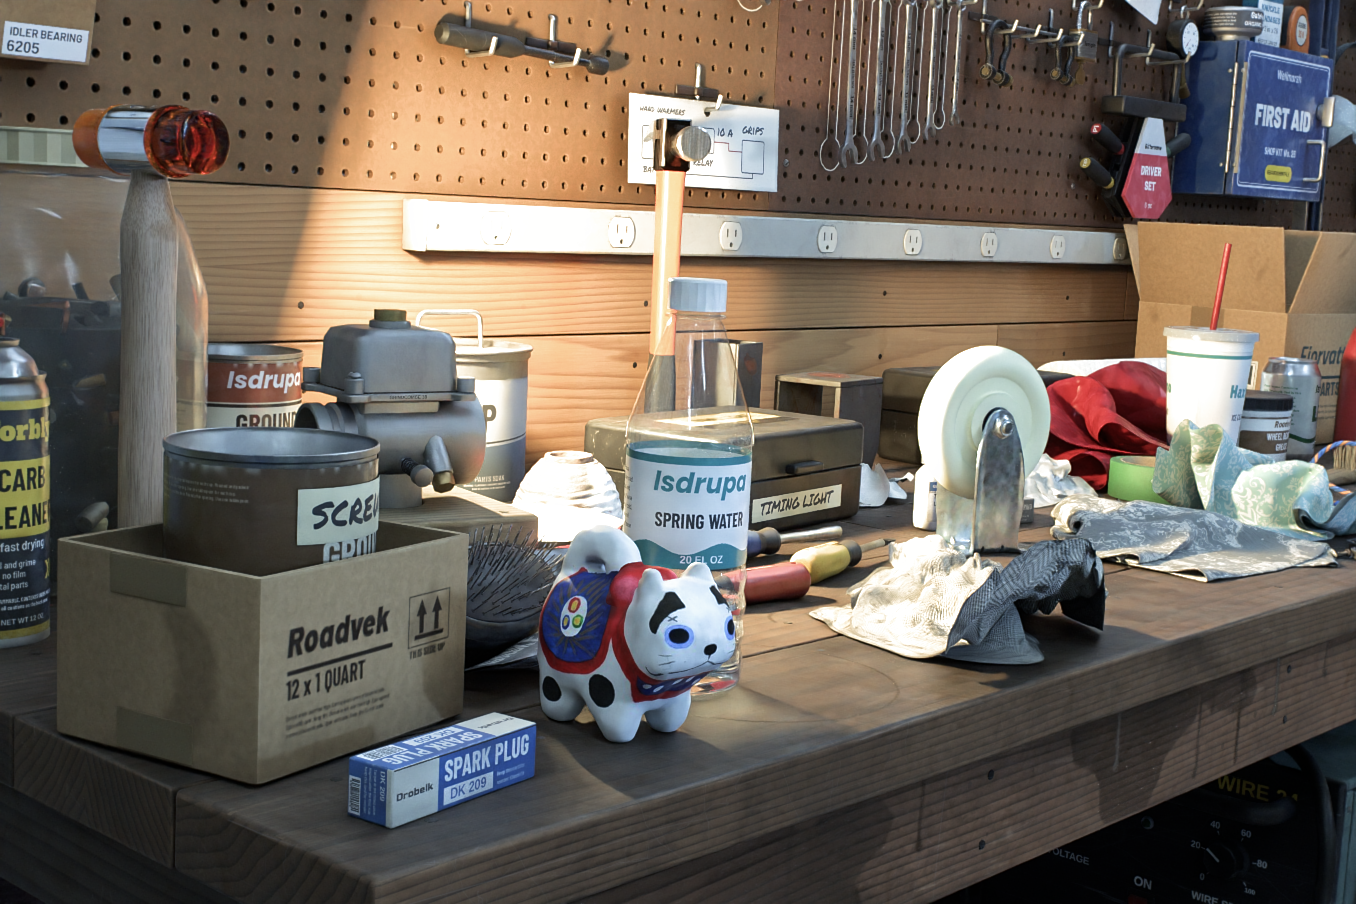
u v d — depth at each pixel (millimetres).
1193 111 2528
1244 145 2505
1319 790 1757
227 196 1430
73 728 847
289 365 1363
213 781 805
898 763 951
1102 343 2480
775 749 889
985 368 1419
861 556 1348
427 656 884
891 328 2113
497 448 1439
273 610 785
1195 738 1262
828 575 1298
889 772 946
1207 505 1598
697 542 947
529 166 1660
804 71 1933
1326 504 1602
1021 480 1440
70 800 851
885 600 1169
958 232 2138
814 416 1599
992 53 2137
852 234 1987
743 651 1084
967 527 1476
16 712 889
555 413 1727
